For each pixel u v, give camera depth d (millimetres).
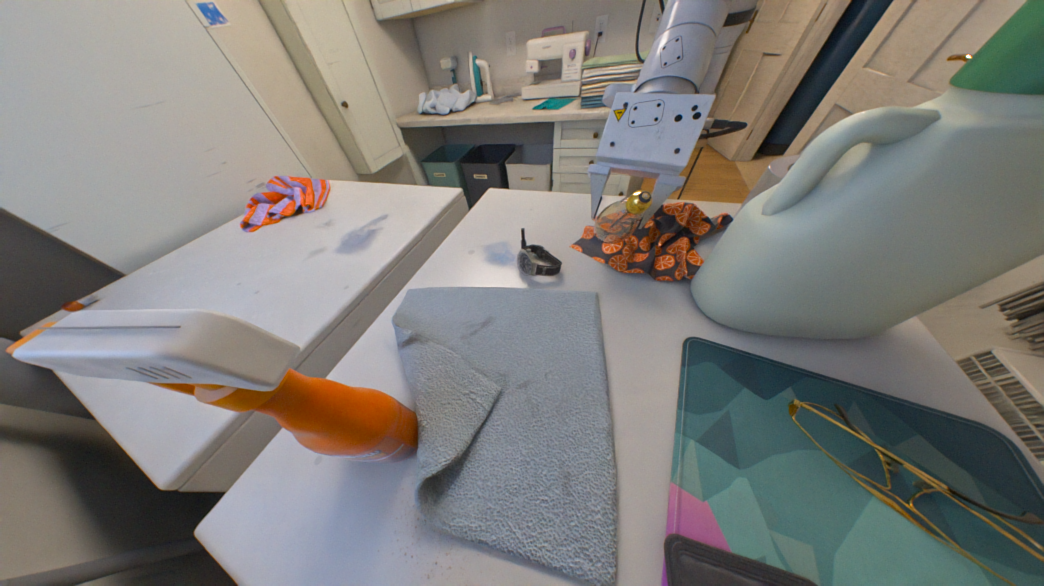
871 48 1136
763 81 2206
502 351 309
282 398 141
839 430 216
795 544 176
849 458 203
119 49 541
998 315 732
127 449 296
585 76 1227
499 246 466
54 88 488
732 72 2557
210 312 101
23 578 257
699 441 223
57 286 780
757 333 288
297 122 1264
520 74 1753
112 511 433
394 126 1627
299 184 733
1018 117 141
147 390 350
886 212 176
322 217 666
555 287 377
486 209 570
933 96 863
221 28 974
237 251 597
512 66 1737
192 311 100
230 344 101
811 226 199
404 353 296
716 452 216
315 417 158
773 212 219
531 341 314
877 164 175
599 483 211
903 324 273
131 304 501
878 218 179
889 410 221
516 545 192
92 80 521
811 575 166
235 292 484
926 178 163
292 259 540
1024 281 701
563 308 343
